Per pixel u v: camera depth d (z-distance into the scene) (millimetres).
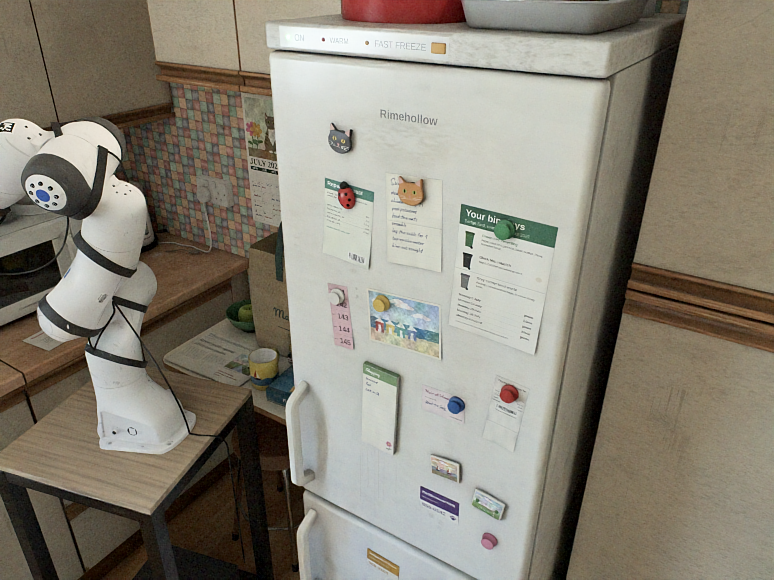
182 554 1843
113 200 1086
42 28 1662
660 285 1077
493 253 913
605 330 1233
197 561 1821
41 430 1420
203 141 2074
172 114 2076
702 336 1063
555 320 901
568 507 1440
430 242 967
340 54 929
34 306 1797
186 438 1397
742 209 952
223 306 2148
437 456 1141
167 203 2316
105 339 1316
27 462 1328
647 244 1052
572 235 837
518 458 1043
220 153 2052
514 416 1012
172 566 1327
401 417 1162
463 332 1002
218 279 2065
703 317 1041
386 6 935
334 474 1351
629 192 1067
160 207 2349
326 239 1085
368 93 924
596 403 1393
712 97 916
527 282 901
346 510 1405
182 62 1533
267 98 1836
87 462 1329
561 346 922
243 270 2158
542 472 1044
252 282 1824
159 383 1581
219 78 1499
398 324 1073
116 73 1877
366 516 1347
